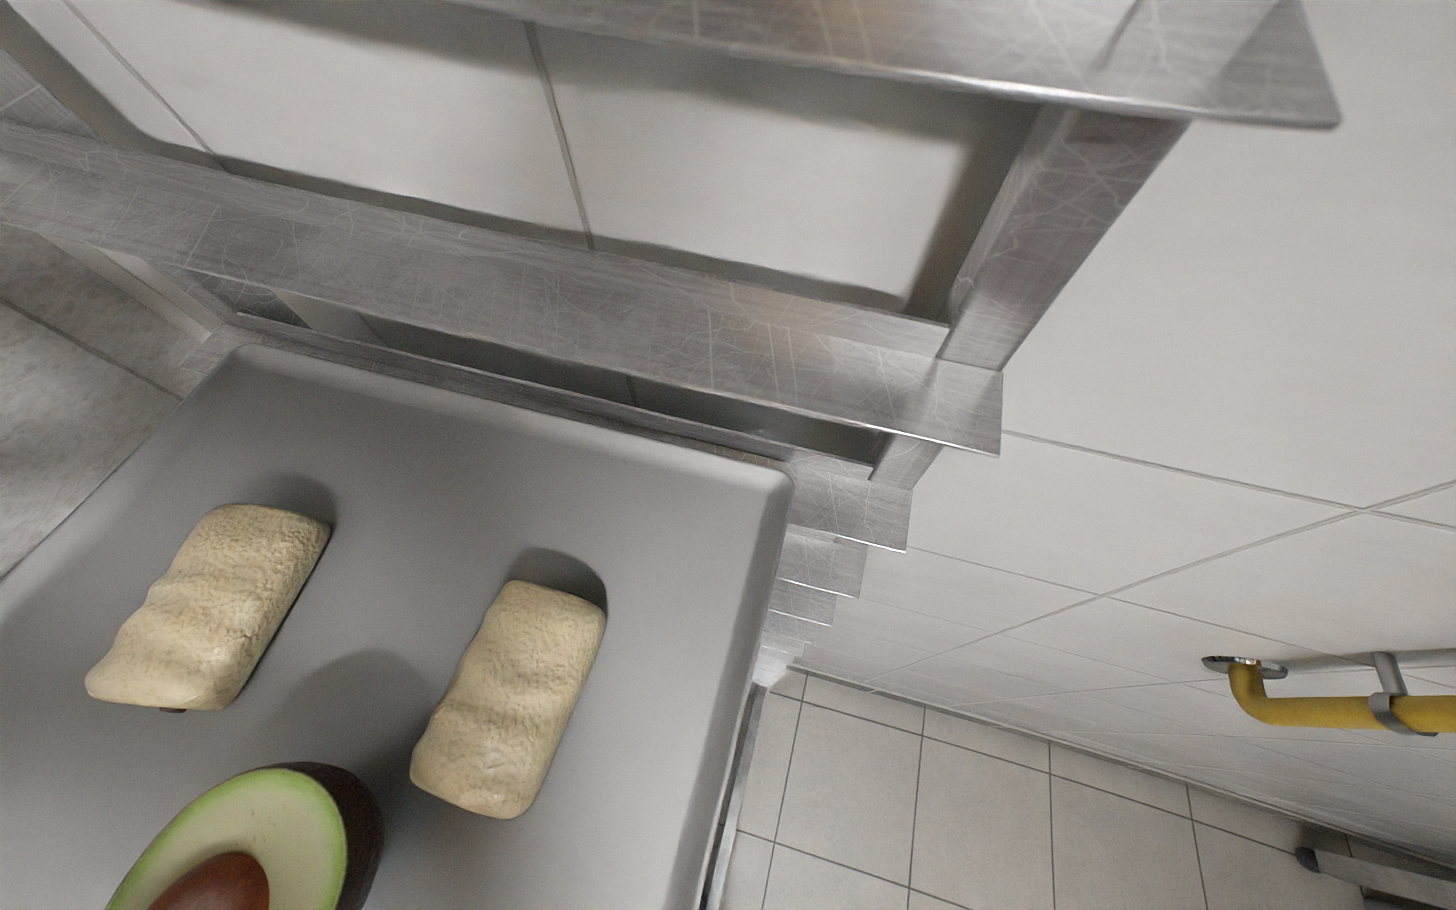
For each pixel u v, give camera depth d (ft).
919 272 0.710
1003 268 0.498
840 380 0.607
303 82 0.715
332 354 1.046
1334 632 1.292
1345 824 3.574
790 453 0.914
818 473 0.934
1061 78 0.278
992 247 0.489
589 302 0.658
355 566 0.836
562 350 0.623
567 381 1.225
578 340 0.630
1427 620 1.137
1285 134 0.486
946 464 1.102
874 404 0.592
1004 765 4.115
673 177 0.685
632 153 0.670
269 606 0.759
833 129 0.579
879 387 0.603
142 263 1.281
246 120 0.801
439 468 0.917
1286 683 1.673
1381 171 0.496
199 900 0.525
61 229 0.703
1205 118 0.268
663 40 0.301
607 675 0.765
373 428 0.953
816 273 0.759
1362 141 0.480
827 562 1.211
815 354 0.624
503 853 0.667
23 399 1.329
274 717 0.737
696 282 0.619
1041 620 1.782
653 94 0.598
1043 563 1.391
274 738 0.726
